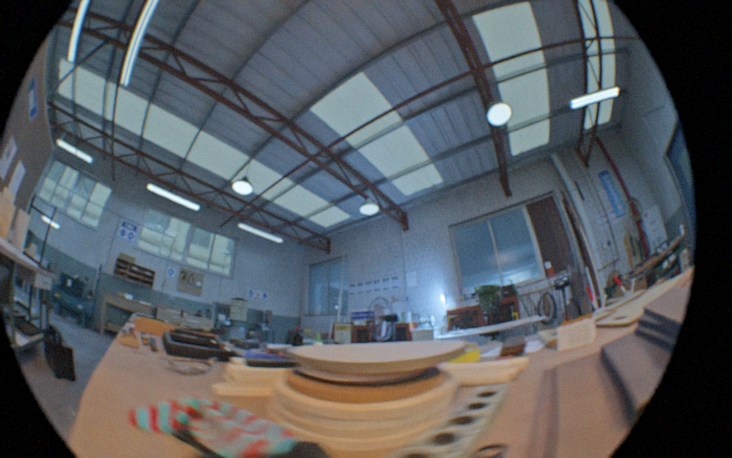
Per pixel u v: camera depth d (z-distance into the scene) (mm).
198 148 3244
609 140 1890
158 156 3226
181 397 269
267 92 2492
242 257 5393
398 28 1705
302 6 1401
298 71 2229
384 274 4986
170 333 836
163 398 229
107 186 2886
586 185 2375
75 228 2039
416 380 309
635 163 1299
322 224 6000
